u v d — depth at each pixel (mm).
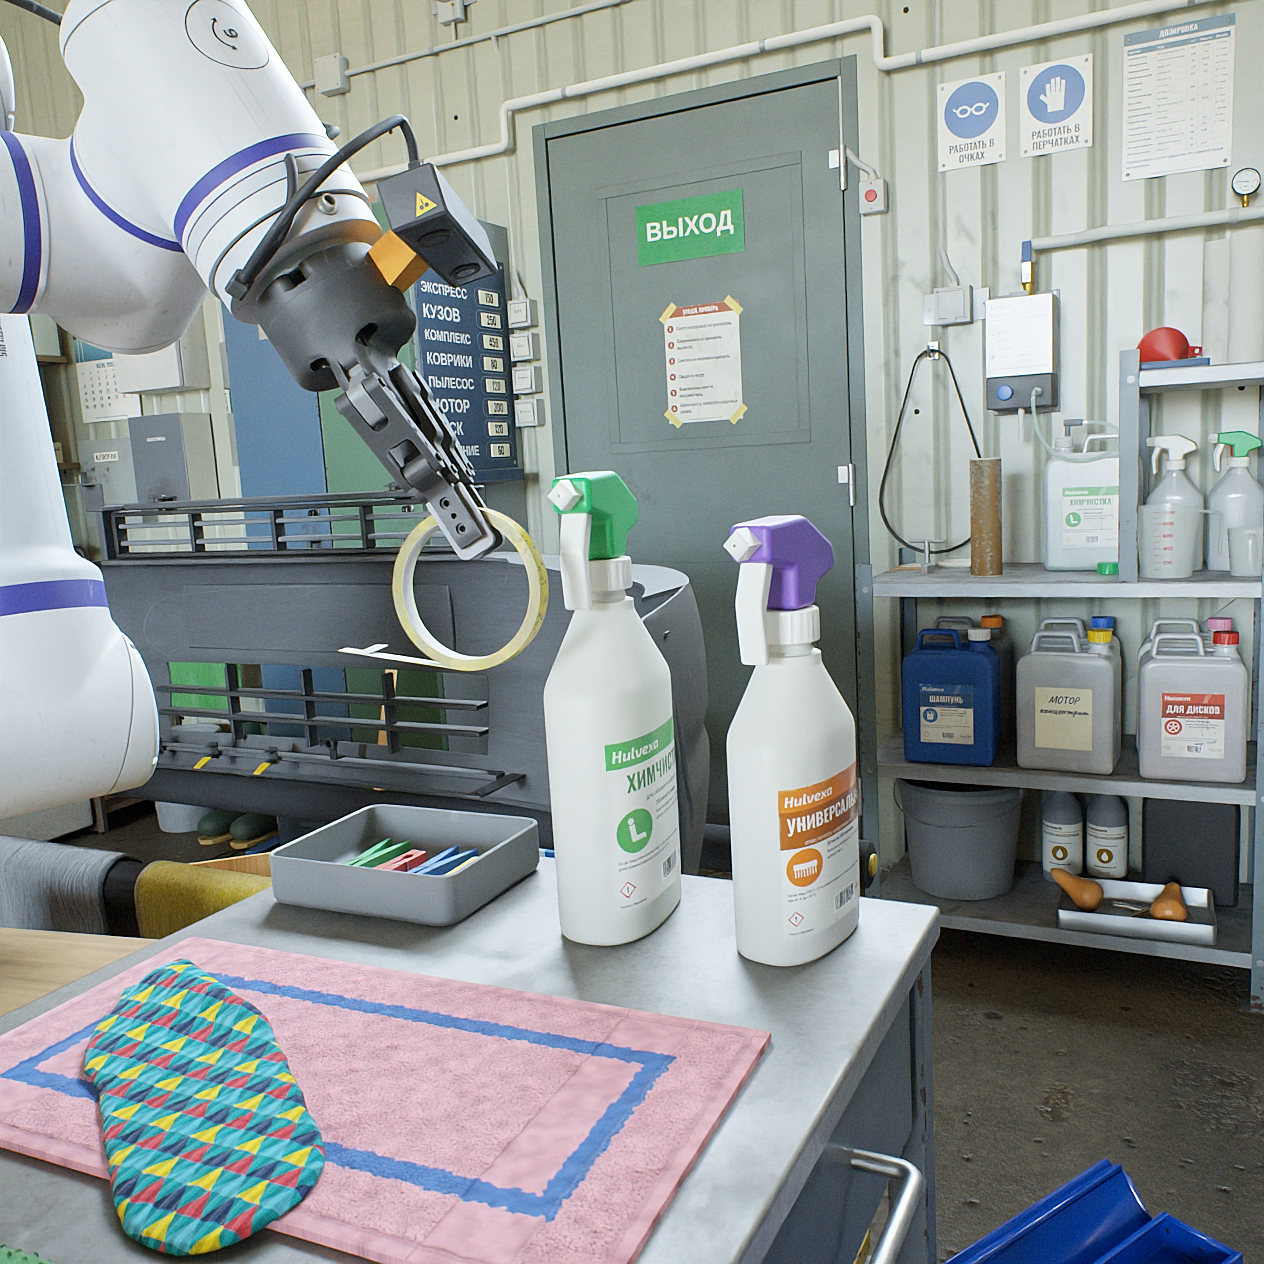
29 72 3862
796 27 2677
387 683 1543
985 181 2551
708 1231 412
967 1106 1939
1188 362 2101
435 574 1501
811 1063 522
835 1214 537
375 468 2857
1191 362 2099
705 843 1316
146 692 1040
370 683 2979
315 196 576
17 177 607
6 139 615
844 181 2665
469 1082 513
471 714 3006
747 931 626
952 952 2532
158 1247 416
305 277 581
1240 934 2269
